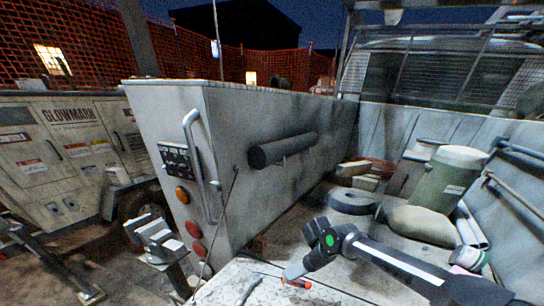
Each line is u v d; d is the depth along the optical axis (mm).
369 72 1844
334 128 1514
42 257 1256
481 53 1398
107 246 2192
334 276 817
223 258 925
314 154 1323
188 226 857
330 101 1216
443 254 990
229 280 766
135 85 529
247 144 667
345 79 1875
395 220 1082
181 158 590
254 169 764
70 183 1516
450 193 1088
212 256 962
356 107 1927
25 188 1309
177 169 631
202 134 538
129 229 712
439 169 1062
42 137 1286
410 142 1981
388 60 1656
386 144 2091
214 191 637
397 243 1037
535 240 759
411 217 1031
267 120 714
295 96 822
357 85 1940
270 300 706
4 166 1186
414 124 1866
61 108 1315
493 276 882
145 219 754
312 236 433
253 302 695
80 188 1586
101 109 1508
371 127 2045
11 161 1204
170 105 522
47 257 1269
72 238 2271
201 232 858
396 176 1470
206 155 580
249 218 875
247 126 631
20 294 1625
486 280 212
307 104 950
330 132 1460
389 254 277
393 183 1508
